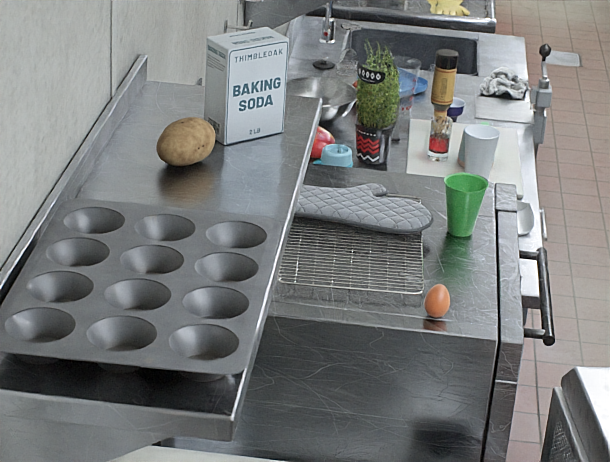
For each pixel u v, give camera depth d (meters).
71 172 1.723
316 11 4.786
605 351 4.653
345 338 2.384
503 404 2.414
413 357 2.387
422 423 2.445
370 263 2.563
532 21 7.762
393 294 2.466
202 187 1.803
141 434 1.435
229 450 2.513
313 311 2.394
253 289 1.510
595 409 2.578
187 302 1.492
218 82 1.902
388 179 2.898
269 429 2.483
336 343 2.390
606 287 5.053
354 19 4.785
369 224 2.626
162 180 1.814
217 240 1.646
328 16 4.396
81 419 1.366
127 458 1.685
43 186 1.644
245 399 2.460
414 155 3.713
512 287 2.527
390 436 2.464
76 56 1.734
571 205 5.654
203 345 1.443
